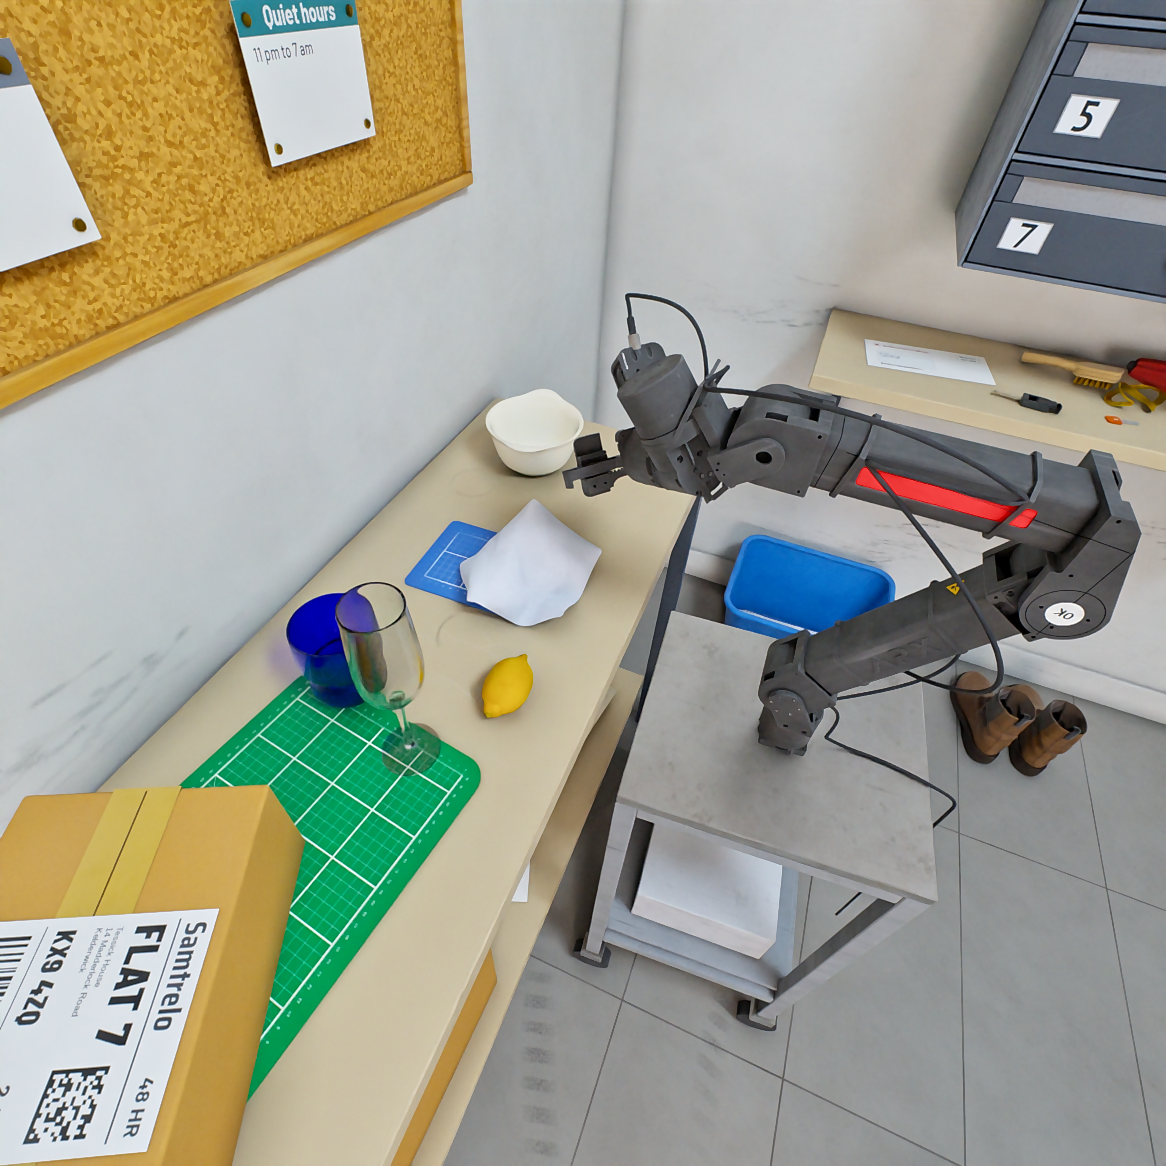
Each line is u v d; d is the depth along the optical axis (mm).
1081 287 900
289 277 619
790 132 1152
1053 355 1207
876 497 483
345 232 650
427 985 491
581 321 1404
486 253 945
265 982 465
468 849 565
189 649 646
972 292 1206
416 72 683
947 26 990
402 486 926
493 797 600
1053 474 449
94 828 451
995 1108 1085
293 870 526
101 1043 366
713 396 514
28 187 385
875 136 1110
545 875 1125
